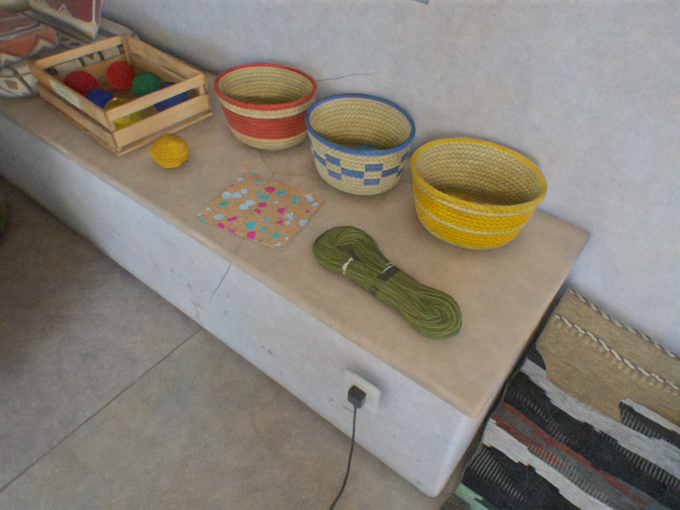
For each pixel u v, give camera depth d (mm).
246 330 1298
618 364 1159
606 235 1135
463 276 1035
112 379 1365
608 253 1157
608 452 1082
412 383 930
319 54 1363
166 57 1473
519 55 1032
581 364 1180
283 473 1195
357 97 1275
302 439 1256
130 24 1846
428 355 895
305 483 1179
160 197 1200
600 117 1002
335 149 1118
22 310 1528
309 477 1189
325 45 1333
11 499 1140
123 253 1583
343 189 1205
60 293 1579
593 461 1084
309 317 1038
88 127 1351
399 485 1180
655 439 1068
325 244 1040
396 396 996
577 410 1130
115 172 1269
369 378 1024
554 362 1182
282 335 1174
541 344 1212
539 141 1110
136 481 1174
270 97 1456
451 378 862
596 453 1088
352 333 930
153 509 1131
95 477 1179
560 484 1087
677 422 1097
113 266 1668
